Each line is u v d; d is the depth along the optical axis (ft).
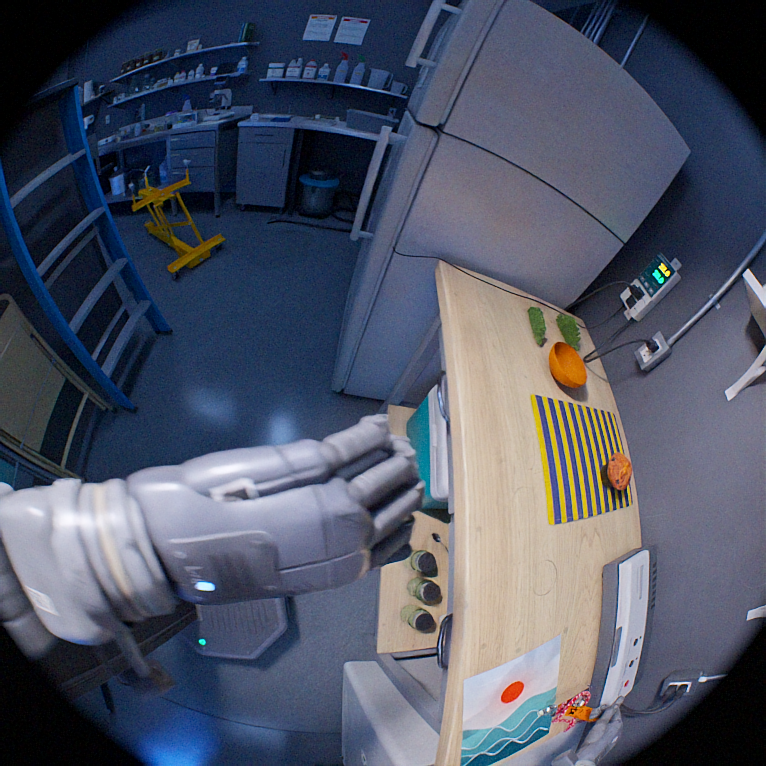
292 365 4.718
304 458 0.334
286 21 2.329
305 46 3.254
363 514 0.355
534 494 1.373
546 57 0.672
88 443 2.765
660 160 0.958
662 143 0.808
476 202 1.879
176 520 0.235
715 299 0.981
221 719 1.215
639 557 1.020
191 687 1.437
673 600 0.772
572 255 2.132
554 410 1.737
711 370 1.084
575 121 1.057
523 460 1.471
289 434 4.109
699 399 1.189
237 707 1.499
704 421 1.109
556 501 1.370
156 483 0.249
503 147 1.430
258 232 6.382
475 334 1.889
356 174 7.155
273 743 1.170
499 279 2.530
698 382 1.214
